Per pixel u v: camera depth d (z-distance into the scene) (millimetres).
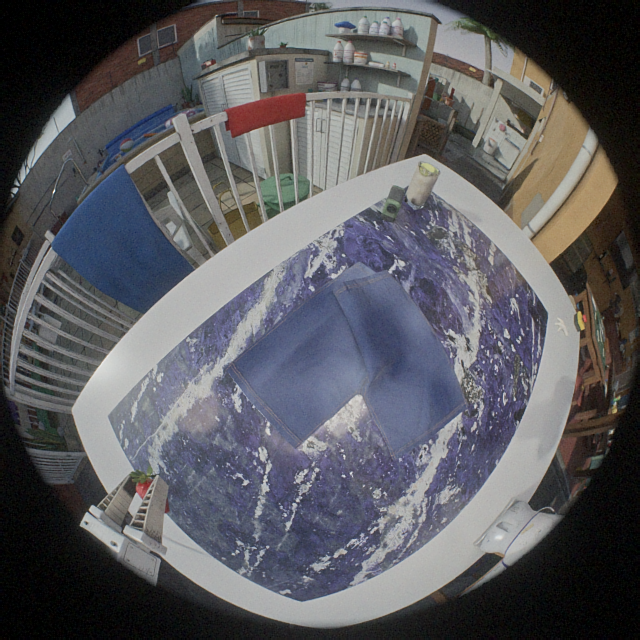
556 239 458
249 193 1785
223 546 159
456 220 528
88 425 222
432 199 564
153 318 370
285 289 405
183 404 302
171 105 2209
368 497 241
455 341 365
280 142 1475
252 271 422
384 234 476
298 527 209
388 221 497
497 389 315
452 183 643
